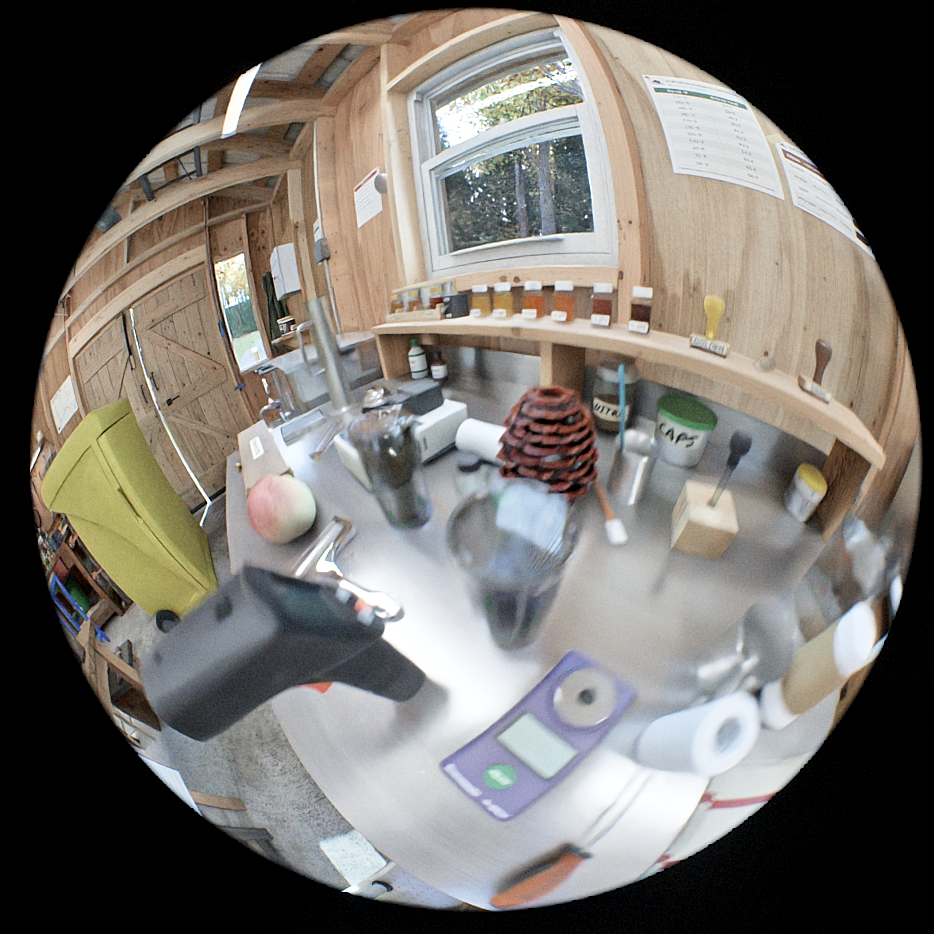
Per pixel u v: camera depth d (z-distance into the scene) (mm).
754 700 68
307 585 92
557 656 158
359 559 246
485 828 54
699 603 161
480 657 165
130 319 648
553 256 439
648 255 323
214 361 1499
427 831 51
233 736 392
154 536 667
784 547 163
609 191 286
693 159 143
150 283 658
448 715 130
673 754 53
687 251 274
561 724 98
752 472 269
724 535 171
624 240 289
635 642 153
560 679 121
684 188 200
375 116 386
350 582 215
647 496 274
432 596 211
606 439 377
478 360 633
